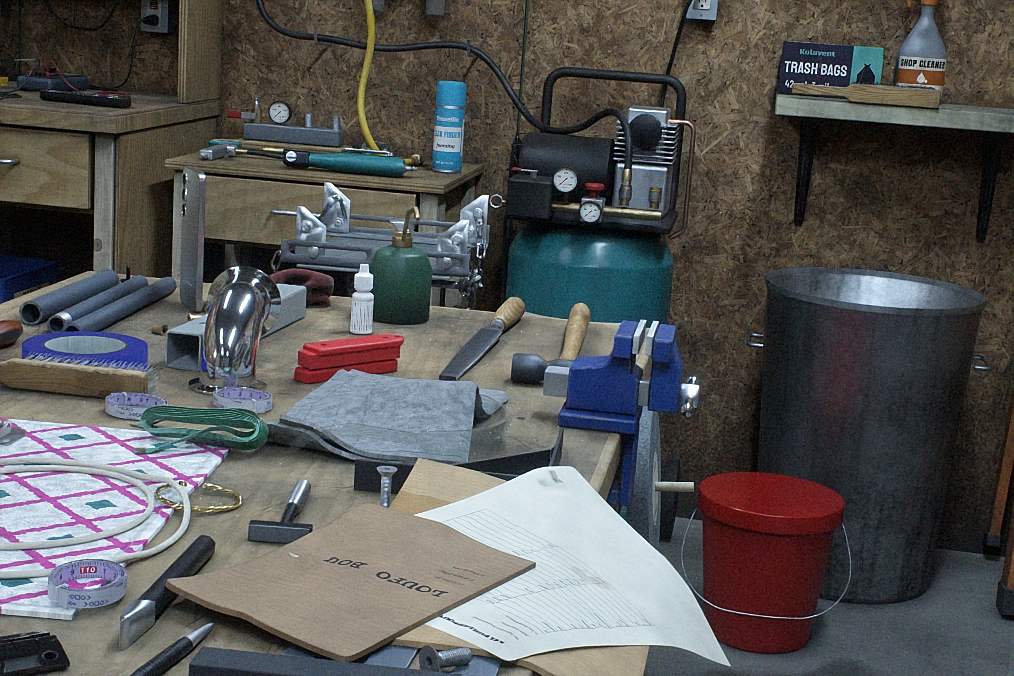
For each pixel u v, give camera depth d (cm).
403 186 325.8
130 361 154.3
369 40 334.6
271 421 133.9
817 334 321.0
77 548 108.1
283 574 104.1
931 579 349.2
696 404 149.2
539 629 99.7
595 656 99.6
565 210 322.0
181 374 158.0
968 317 321.3
